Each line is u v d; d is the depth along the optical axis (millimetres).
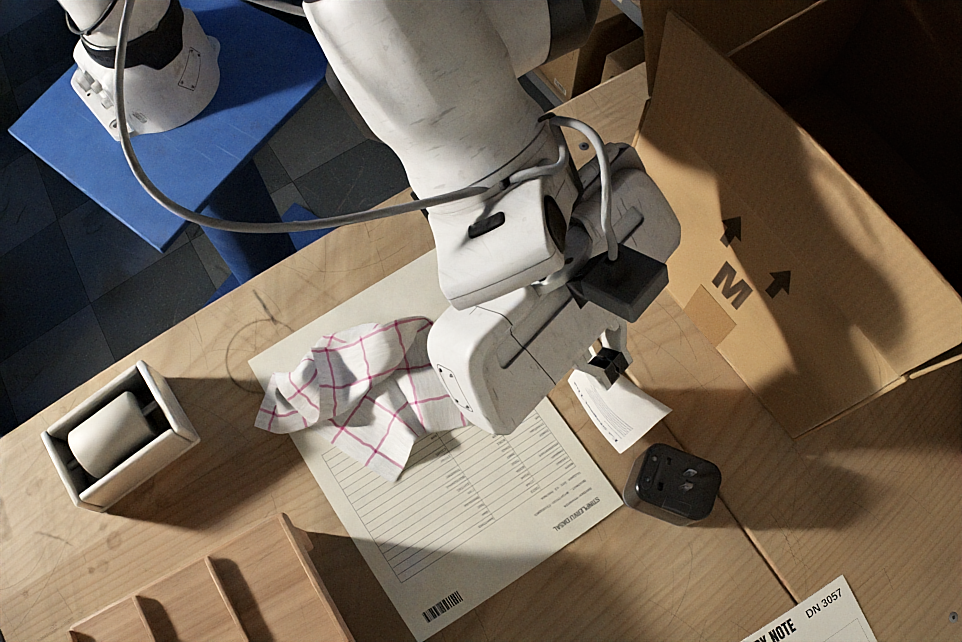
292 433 612
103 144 799
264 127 800
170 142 796
